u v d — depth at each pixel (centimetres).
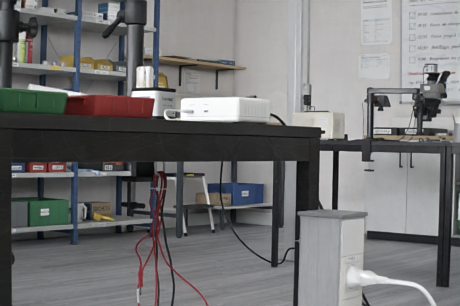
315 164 146.0
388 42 689.9
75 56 589.1
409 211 631.8
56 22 599.0
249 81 783.2
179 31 735.8
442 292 414.1
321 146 478.7
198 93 756.0
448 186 428.3
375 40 697.8
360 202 707.8
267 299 394.3
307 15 527.1
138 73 165.5
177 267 492.9
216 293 408.4
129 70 170.4
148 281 439.9
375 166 650.9
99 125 108.4
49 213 576.6
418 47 671.1
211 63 732.3
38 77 621.2
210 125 124.8
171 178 668.4
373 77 699.4
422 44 668.7
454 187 607.9
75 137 105.8
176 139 119.8
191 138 122.2
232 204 727.7
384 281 132.3
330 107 726.9
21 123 99.0
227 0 783.9
